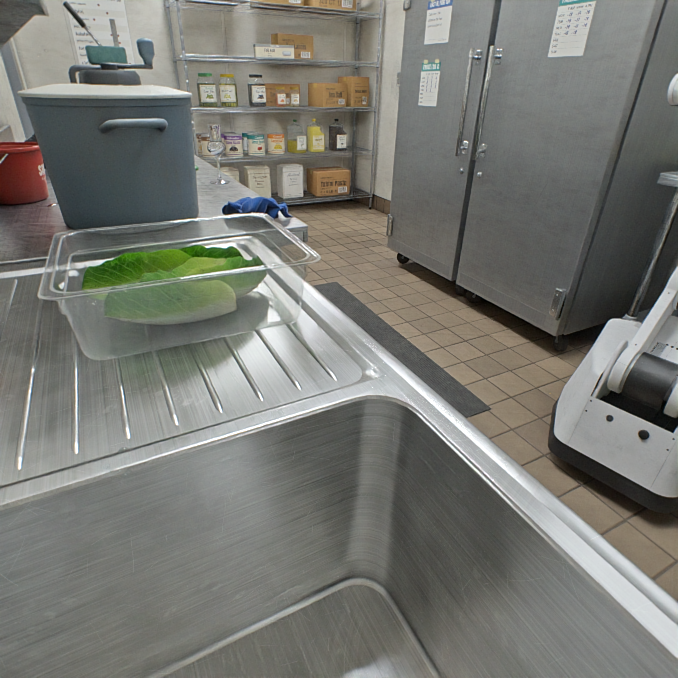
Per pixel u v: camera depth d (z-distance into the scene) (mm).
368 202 4981
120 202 931
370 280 3118
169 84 3944
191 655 527
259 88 3906
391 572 578
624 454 1421
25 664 423
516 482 380
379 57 4205
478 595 423
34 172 1181
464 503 417
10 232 970
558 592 334
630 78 1652
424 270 3305
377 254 3600
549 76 1930
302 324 637
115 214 941
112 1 3524
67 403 473
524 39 1999
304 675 515
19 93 862
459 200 2573
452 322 2584
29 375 512
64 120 845
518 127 2122
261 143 4114
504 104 2165
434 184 2735
